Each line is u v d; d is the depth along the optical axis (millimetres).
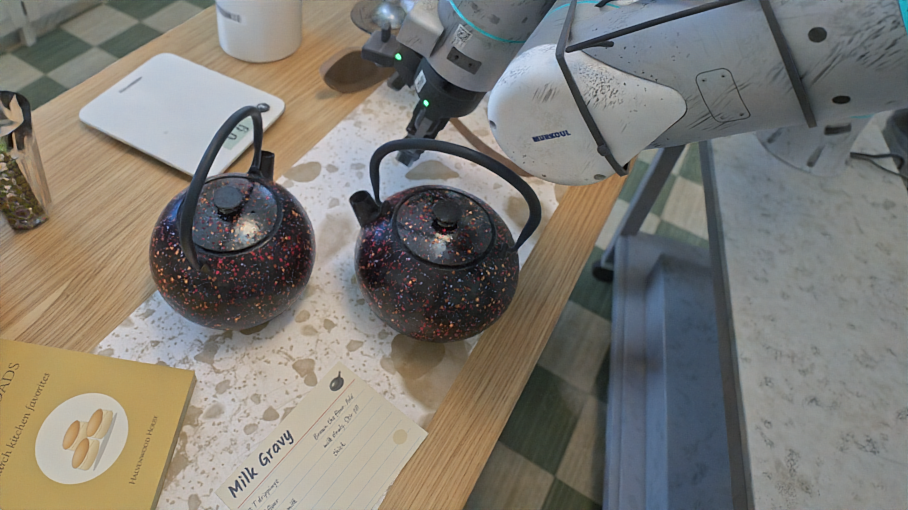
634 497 1140
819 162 1067
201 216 565
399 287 551
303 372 574
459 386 574
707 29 341
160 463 493
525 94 407
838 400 769
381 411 550
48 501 468
